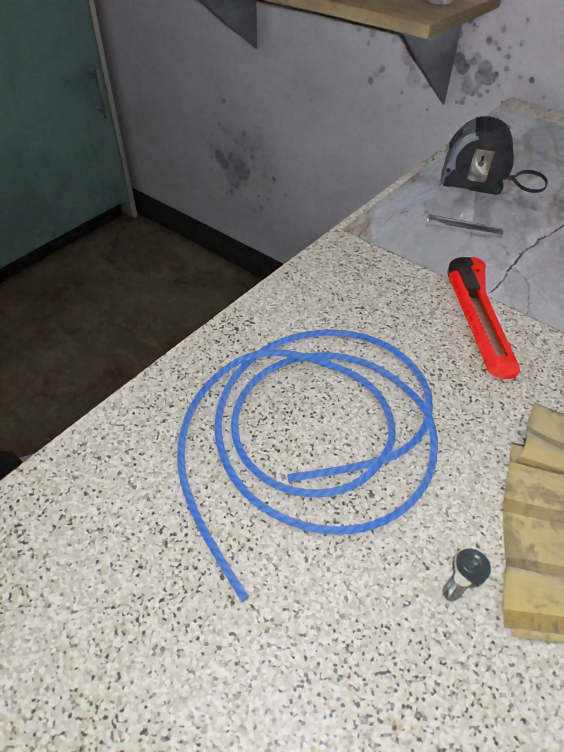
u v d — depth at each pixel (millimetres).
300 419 423
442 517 369
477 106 953
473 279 518
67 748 275
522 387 448
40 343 1496
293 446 406
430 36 698
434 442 400
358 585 337
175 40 1325
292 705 291
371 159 1172
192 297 1633
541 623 315
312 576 341
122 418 421
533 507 373
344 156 1213
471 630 319
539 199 651
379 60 1019
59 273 1705
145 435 411
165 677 300
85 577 337
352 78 1080
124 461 395
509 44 855
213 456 399
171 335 1523
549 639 313
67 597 328
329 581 339
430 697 294
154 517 366
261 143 1354
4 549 348
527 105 854
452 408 433
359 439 411
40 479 384
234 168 1475
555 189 669
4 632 313
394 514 363
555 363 468
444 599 331
